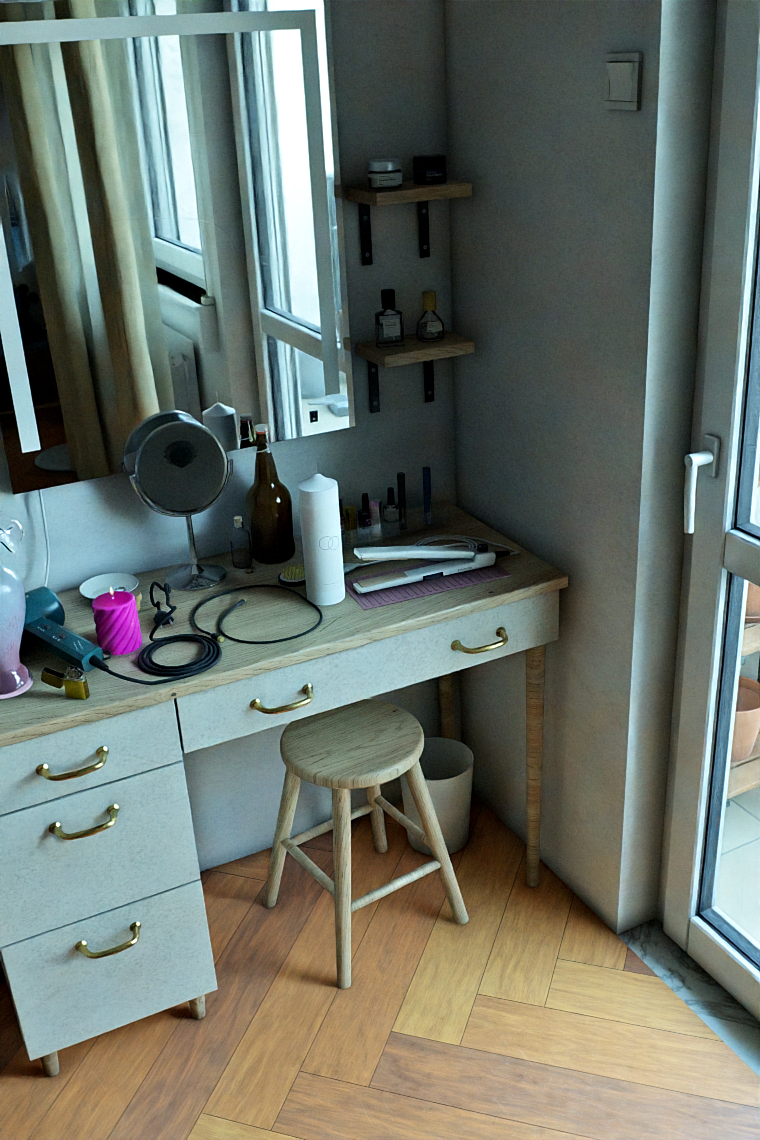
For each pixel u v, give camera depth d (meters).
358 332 2.257
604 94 1.737
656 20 1.610
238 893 2.484
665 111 1.659
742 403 1.779
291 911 2.425
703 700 2.012
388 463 2.399
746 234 1.662
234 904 2.452
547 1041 2.076
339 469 2.349
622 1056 2.036
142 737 1.835
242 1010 2.176
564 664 2.259
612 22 1.694
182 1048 2.096
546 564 2.171
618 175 1.767
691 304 1.813
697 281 1.801
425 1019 2.137
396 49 2.083
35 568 2.122
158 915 1.978
